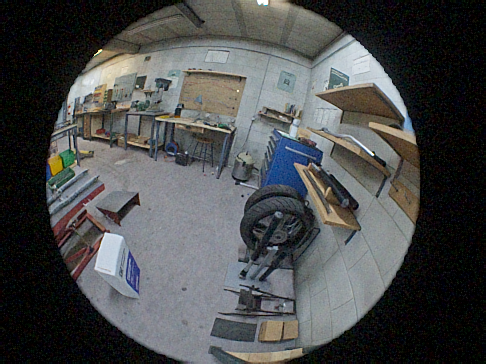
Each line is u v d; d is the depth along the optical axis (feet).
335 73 2.131
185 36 5.807
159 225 4.319
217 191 6.940
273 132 5.922
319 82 4.955
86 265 1.823
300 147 4.235
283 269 3.862
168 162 8.321
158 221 4.449
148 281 2.548
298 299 2.742
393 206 1.168
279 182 4.847
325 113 4.370
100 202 3.915
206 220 5.158
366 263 1.354
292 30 3.517
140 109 7.511
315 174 3.555
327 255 2.627
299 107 6.894
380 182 1.608
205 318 2.151
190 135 9.200
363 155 1.370
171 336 1.444
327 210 2.076
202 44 6.199
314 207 4.145
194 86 7.647
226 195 6.829
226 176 8.451
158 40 5.788
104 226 3.276
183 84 7.629
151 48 6.243
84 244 2.288
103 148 7.910
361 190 2.164
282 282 3.416
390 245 0.982
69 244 1.852
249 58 6.469
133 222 3.994
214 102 8.004
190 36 5.850
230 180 8.152
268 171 4.860
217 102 7.984
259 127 8.378
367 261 1.353
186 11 2.466
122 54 6.205
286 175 4.704
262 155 9.090
